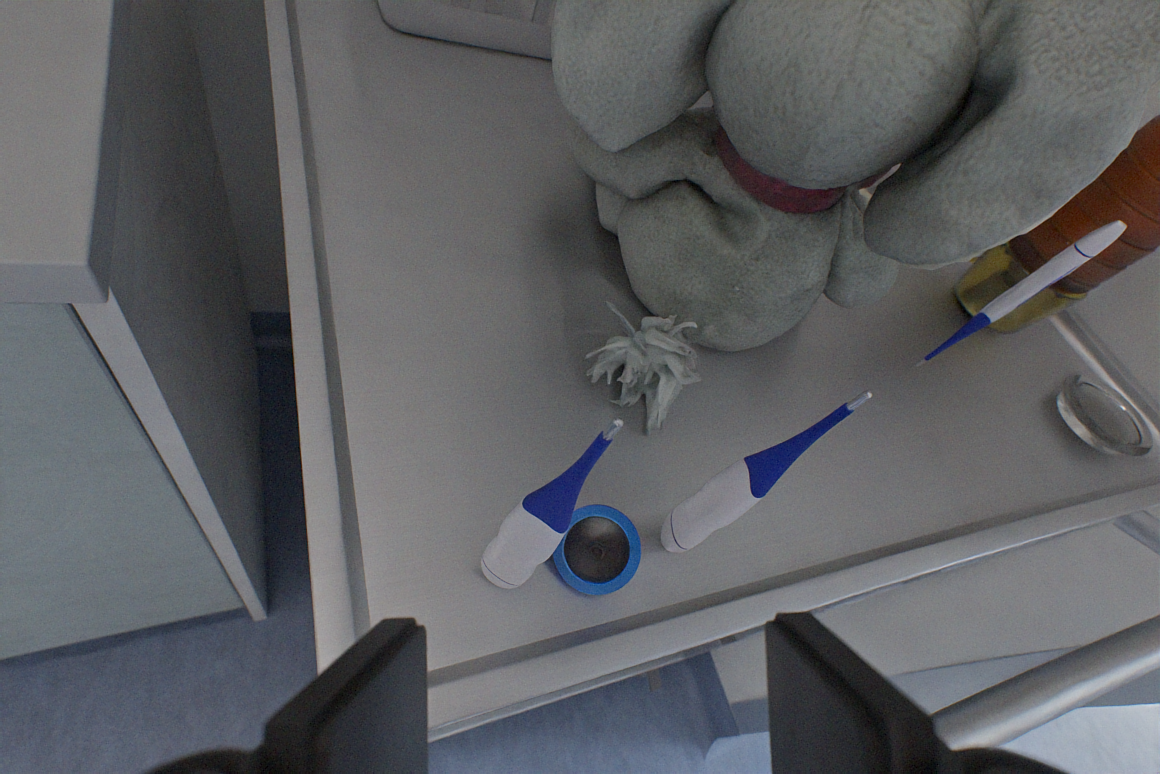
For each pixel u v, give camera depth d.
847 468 0.324
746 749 1.143
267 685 0.948
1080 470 0.395
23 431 0.404
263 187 0.950
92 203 0.292
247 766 0.061
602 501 0.262
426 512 0.233
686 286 0.306
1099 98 0.186
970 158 0.202
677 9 0.213
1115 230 0.296
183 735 0.884
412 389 0.261
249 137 0.873
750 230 0.276
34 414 0.392
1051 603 0.590
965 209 0.209
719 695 1.098
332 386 0.247
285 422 1.186
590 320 0.320
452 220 0.326
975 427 0.383
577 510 0.236
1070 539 0.570
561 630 0.226
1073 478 0.388
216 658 0.945
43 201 0.284
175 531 0.604
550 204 0.361
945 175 0.208
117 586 0.687
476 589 0.224
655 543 0.260
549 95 0.427
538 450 0.266
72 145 0.306
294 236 0.269
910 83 0.198
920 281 0.461
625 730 1.089
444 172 0.345
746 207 0.269
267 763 0.065
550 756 1.026
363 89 0.361
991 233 0.208
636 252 0.319
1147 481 0.411
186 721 0.894
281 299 1.176
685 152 0.274
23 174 0.288
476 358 0.281
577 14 0.224
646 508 0.268
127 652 0.914
